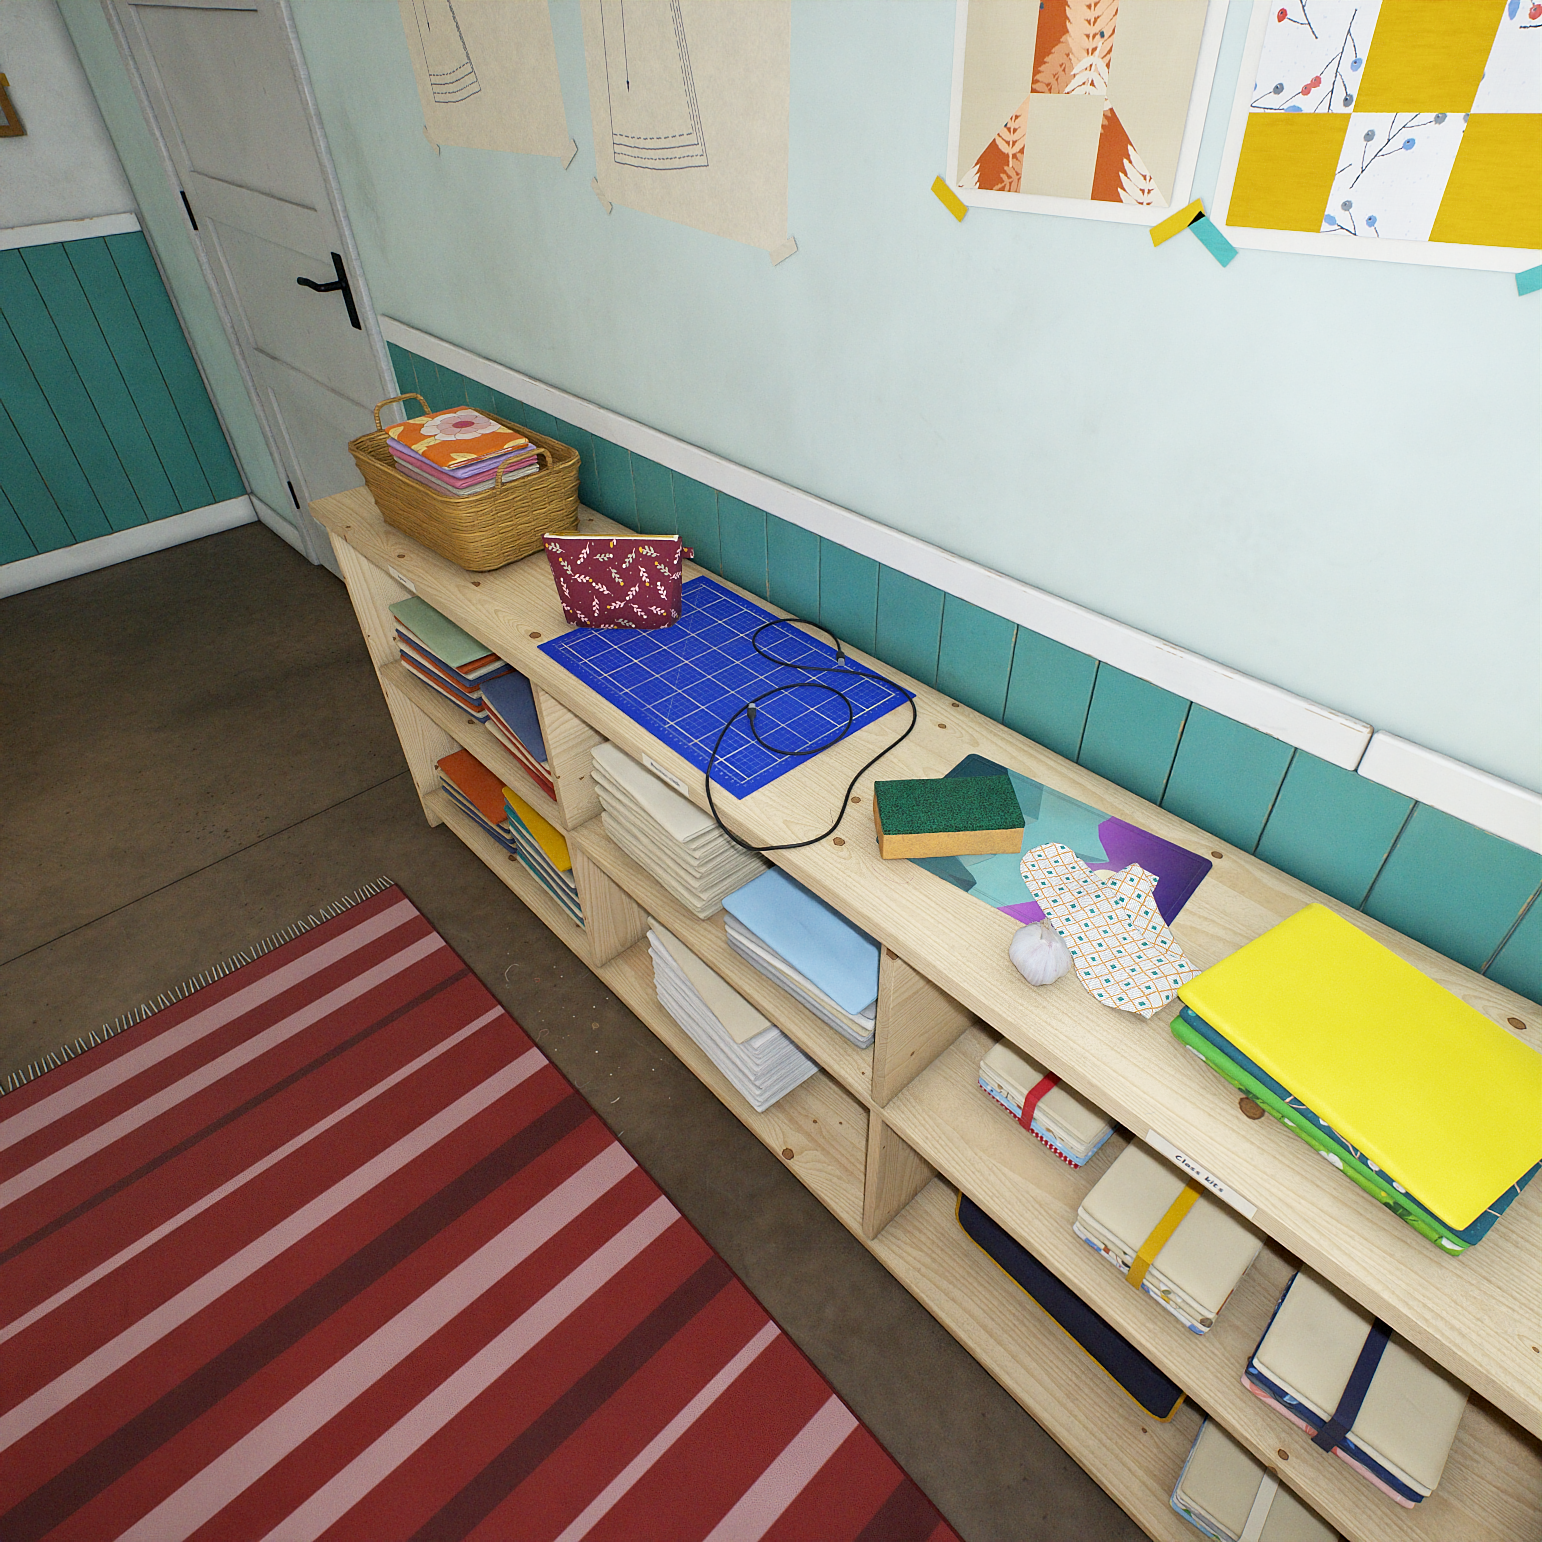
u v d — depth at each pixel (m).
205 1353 1.420
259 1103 1.729
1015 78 0.864
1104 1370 1.282
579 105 1.307
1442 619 0.809
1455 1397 0.895
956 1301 1.355
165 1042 1.834
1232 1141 0.784
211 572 3.293
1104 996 0.890
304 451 2.925
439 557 1.604
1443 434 0.751
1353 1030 0.794
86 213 2.907
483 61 1.415
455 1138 1.666
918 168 0.977
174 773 2.463
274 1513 1.273
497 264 1.634
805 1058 1.596
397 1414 1.353
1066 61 0.827
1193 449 0.898
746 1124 1.579
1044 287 0.934
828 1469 1.290
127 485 3.276
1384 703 0.874
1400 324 0.740
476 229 1.633
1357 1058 0.774
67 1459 1.327
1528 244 0.665
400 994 1.904
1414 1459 0.860
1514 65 0.632
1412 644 0.835
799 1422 1.331
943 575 1.180
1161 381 0.892
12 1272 1.518
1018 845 1.028
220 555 3.389
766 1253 1.509
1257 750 0.979
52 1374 1.407
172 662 2.864
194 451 3.368
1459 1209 0.684
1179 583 0.969
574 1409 1.351
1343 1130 0.732
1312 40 0.700
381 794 2.379
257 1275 1.502
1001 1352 1.305
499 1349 1.411
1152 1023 0.871
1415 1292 0.695
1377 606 0.842
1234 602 0.935
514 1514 1.263
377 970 1.951
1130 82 0.798
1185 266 0.833
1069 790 1.116
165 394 3.233
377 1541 1.246
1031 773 1.141
